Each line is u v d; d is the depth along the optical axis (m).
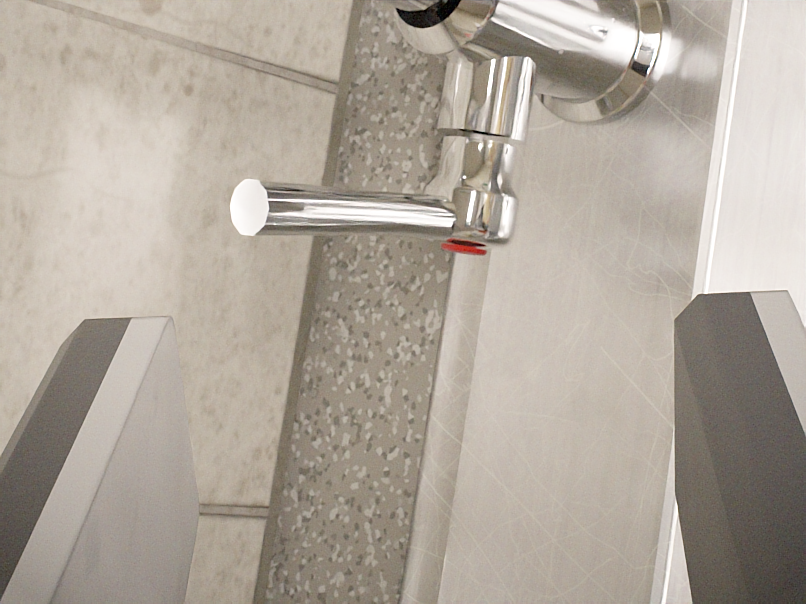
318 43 0.620
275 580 0.604
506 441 0.545
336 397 0.602
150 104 0.566
